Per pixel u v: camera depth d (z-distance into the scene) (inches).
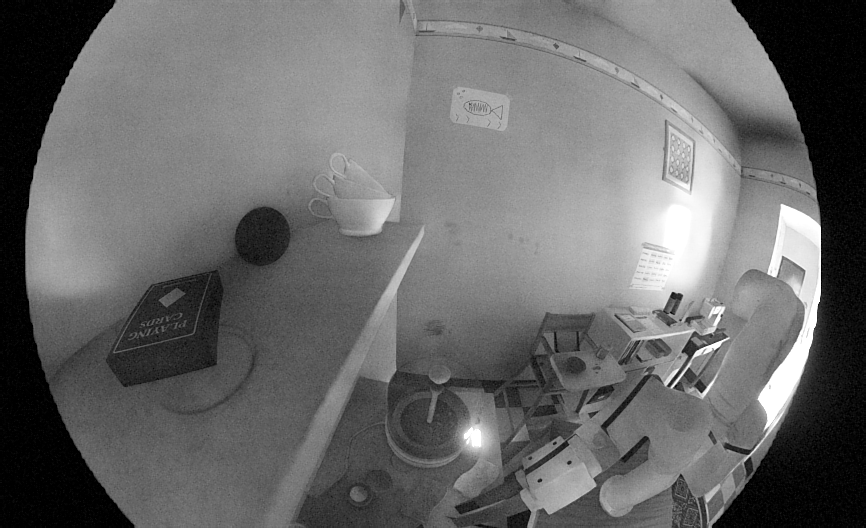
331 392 2.95
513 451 36.53
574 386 26.74
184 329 2.31
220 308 4.08
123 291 2.24
